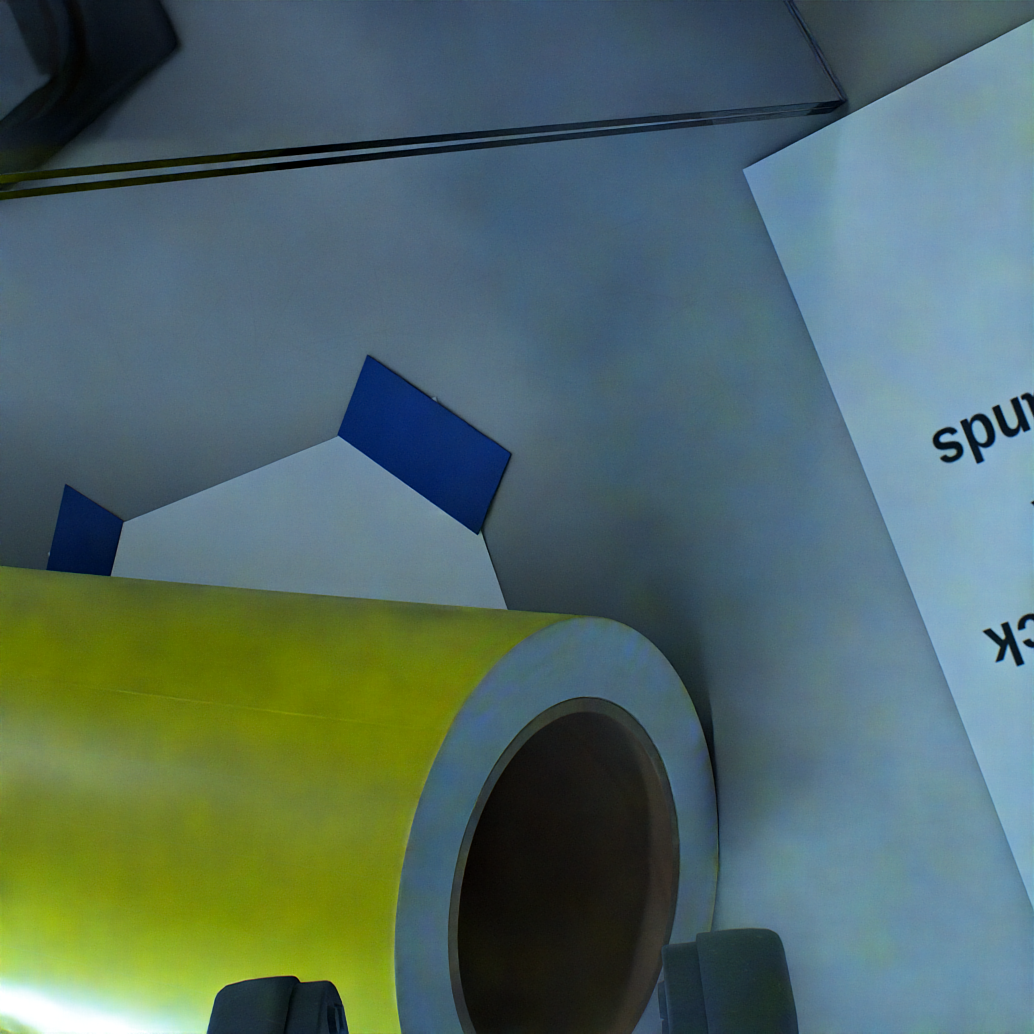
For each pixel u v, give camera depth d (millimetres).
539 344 549
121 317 629
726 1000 209
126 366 629
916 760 499
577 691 488
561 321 545
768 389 514
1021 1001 487
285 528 600
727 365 520
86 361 638
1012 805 483
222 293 607
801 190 502
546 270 546
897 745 501
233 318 605
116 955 486
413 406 572
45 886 498
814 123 501
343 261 582
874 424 496
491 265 555
